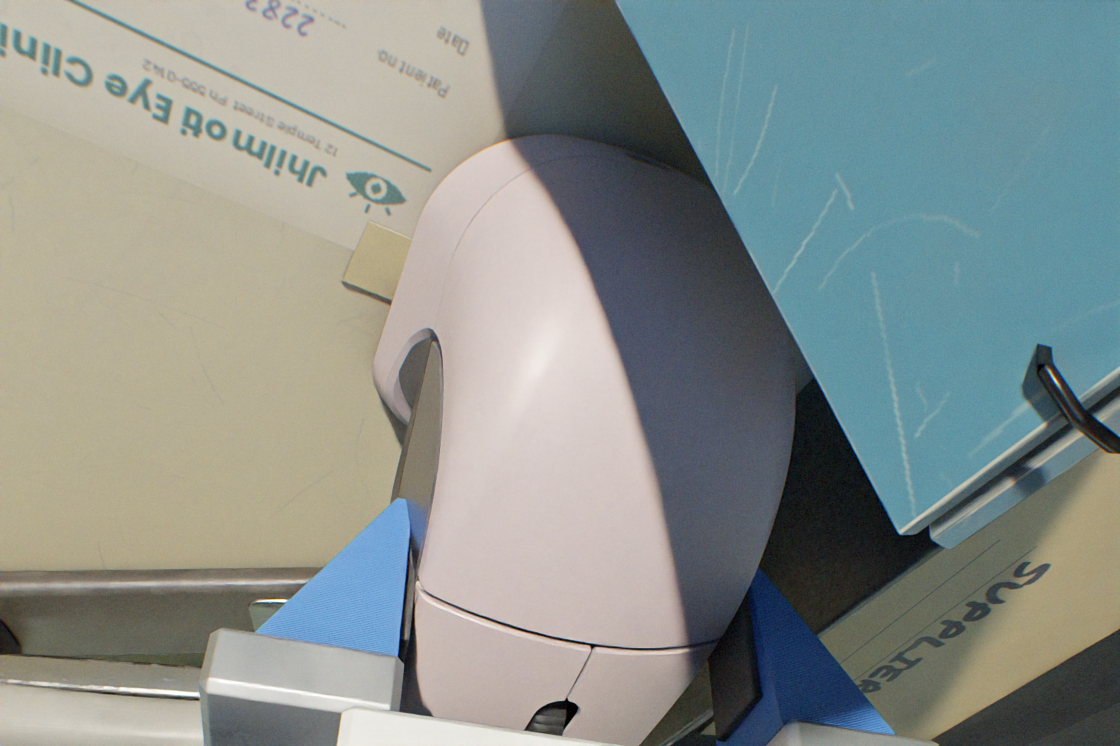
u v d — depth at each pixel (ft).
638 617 0.536
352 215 0.566
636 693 0.590
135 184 0.539
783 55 0.248
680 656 0.580
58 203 0.545
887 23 0.224
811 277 0.251
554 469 0.479
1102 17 0.188
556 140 0.521
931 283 0.225
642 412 0.475
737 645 0.591
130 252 0.577
